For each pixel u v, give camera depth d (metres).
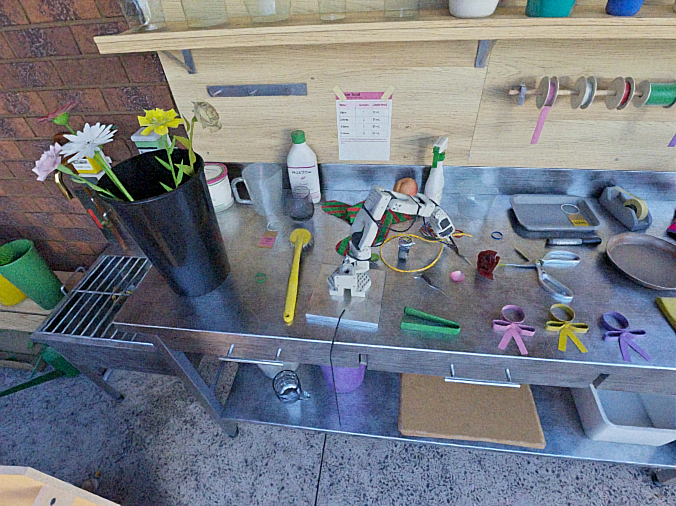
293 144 1.026
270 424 1.295
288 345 0.803
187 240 0.759
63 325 1.325
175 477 1.387
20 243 1.415
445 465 1.366
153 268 0.973
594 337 0.739
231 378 1.689
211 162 1.195
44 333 1.219
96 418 1.578
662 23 0.595
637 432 1.078
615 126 0.928
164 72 1.010
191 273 0.826
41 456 1.467
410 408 1.294
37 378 1.569
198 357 1.337
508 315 0.793
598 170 1.029
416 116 0.985
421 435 1.230
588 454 1.151
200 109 0.655
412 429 1.240
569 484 1.291
